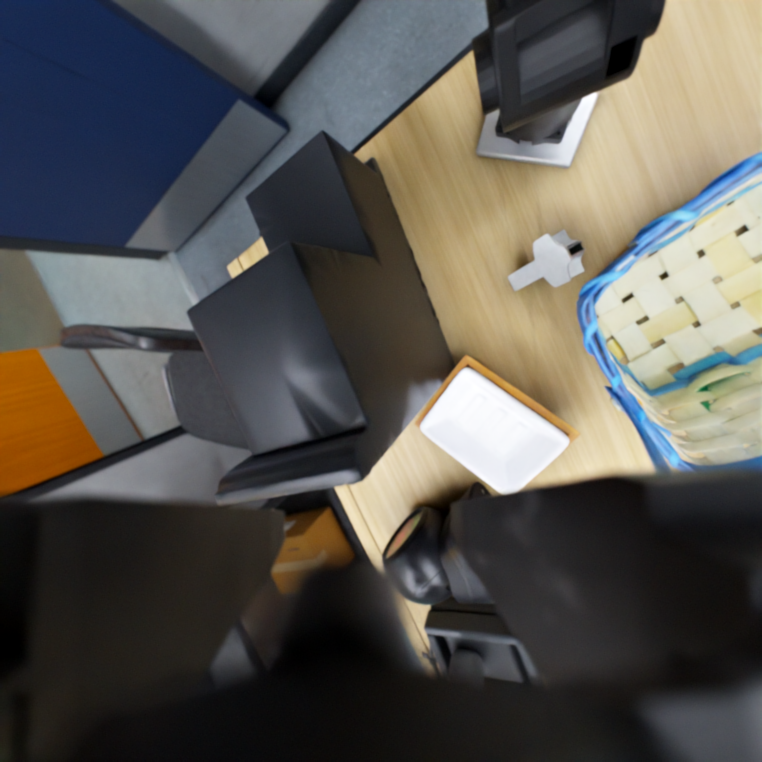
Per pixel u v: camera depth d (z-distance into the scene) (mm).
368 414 158
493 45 149
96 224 1320
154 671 54
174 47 878
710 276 240
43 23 708
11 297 2750
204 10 932
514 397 292
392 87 1113
